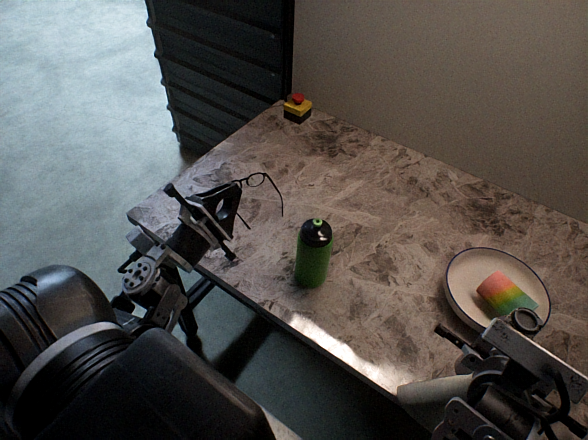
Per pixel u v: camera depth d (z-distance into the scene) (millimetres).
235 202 599
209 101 1871
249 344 1517
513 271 880
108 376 228
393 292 858
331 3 1056
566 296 864
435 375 739
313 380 1433
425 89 1052
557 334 801
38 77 2792
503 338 355
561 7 768
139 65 2943
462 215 1019
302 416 1350
